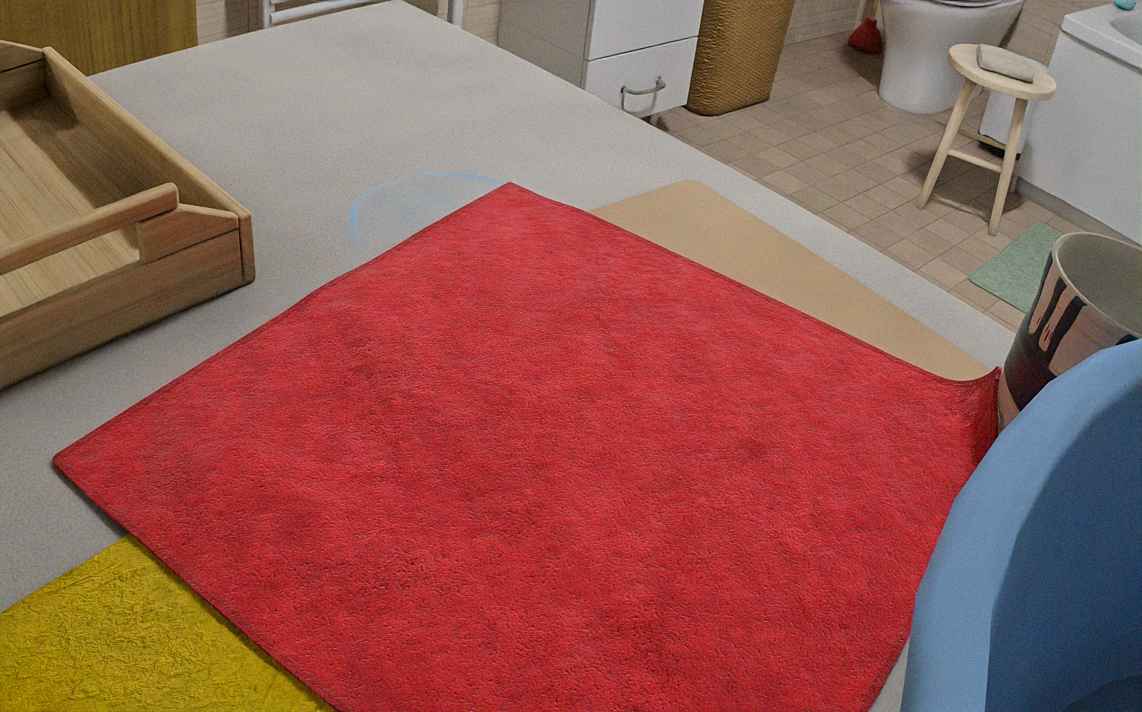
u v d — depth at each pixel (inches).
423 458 16.38
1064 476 10.77
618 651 13.81
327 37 30.38
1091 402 11.03
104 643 12.84
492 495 15.84
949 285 91.92
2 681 12.02
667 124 111.76
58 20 63.43
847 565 15.34
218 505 14.97
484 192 23.52
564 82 29.10
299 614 13.65
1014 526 9.30
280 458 15.93
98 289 17.11
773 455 17.17
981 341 21.01
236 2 78.59
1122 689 13.73
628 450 16.88
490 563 14.85
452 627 13.79
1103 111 97.41
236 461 15.66
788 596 14.75
